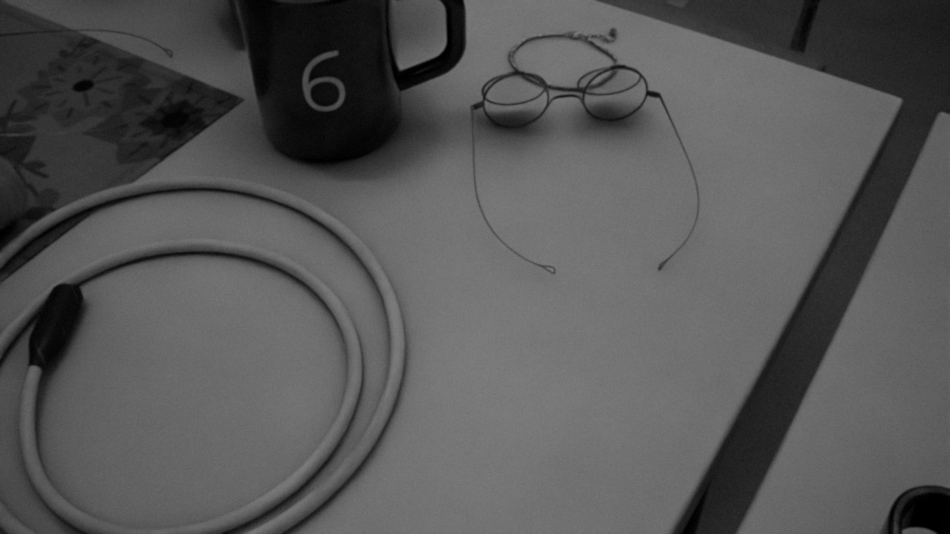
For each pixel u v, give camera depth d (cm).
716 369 42.0
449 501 37.4
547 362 42.3
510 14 63.0
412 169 51.7
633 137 53.6
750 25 202.8
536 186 50.7
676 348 42.9
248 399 40.9
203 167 51.9
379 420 39.4
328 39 46.6
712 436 39.5
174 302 44.9
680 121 54.7
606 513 37.0
